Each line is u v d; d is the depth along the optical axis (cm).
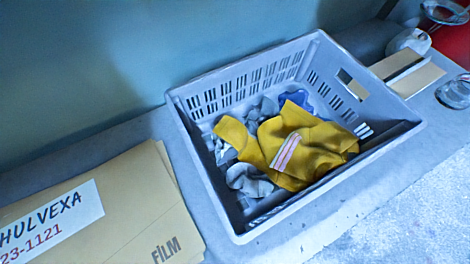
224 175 43.6
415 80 48.0
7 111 39.3
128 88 49.4
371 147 41.7
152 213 40.0
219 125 43.1
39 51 33.7
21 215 40.0
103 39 37.2
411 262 53.3
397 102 34.2
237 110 51.6
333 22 70.3
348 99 43.5
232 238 24.1
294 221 40.3
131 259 36.4
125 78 46.6
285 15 55.7
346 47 64.4
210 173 43.8
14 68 33.9
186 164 46.1
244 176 39.3
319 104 52.4
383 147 29.6
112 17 35.0
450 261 53.5
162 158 45.9
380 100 36.8
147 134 49.8
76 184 42.8
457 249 54.8
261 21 53.1
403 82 47.7
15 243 37.6
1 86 35.2
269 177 40.5
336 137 41.2
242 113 51.2
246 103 52.6
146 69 47.4
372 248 55.0
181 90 36.1
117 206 40.7
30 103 40.2
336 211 41.1
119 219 39.5
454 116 51.8
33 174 45.1
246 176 40.7
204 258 36.8
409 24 101.0
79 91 43.4
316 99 53.0
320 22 66.5
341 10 66.8
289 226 39.9
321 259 53.8
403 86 47.2
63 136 51.7
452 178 64.0
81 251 37.0
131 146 48.3
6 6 27.5
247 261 37.1
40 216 39.9
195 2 40.1
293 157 38.2
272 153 41.4
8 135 43.6
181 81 56.7
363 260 53.5
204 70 57.6
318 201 42.1
